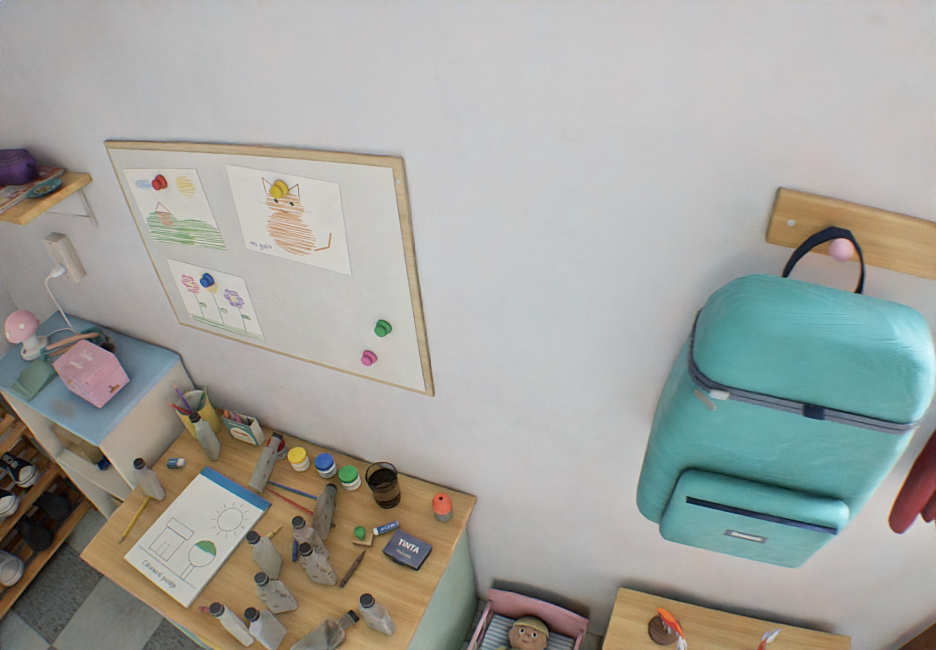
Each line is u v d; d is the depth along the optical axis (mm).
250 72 653
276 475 1139
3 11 723
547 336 763
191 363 1212
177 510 1055
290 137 700
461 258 730
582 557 1124
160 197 854
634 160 562
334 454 1181
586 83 528
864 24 393
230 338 1048
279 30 601
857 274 541
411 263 751
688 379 513
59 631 1337
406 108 616
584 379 790
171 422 1212
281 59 626
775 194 526
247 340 1025
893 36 388
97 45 706
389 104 620
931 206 463
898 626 921
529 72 541
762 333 443
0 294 1448
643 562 1057
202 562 967
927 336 409
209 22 622
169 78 703
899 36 385
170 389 1193
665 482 610
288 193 746
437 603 1061
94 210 981
